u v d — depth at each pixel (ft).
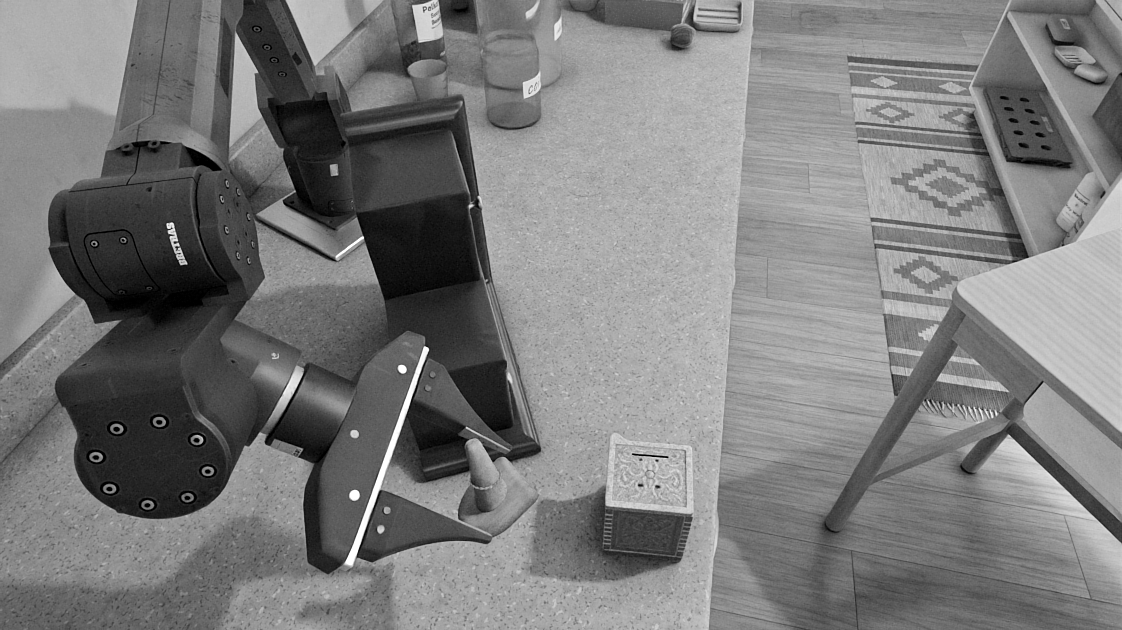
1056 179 7.335
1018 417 4.675
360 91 3.497
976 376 5.909
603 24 4.053
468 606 1.661
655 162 3.017
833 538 4.894
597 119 3.283
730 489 5.174
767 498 5.119
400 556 1.751
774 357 6.097
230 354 1.104
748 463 5.332
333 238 2.618
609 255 2.576
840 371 5.977
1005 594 4.611
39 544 1.787
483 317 1.824
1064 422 2.893
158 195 0.984
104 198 0.976
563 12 4.182
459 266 1.870
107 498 0.924
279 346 1.184
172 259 0.995
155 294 1.057
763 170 8.172
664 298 2.410
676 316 2.347
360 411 1.249
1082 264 3.305
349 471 1.181
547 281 2.477
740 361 6.067
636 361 2.205
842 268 6.925
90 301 1.026
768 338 6.259
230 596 1.685
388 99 3.437
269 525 1.816
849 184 7.951
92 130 2.153
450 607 1.660
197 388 0.918
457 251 1.830
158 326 1.069
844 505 4.639
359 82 3.566
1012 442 5.452
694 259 2.556
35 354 2.007
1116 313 3.073
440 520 1.265
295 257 2.584
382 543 1.171
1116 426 2.648
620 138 3.160
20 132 1.932
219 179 1.033
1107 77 6.909
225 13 1.344
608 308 2.377
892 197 7.740
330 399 1.191
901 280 6.770
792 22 11.145
